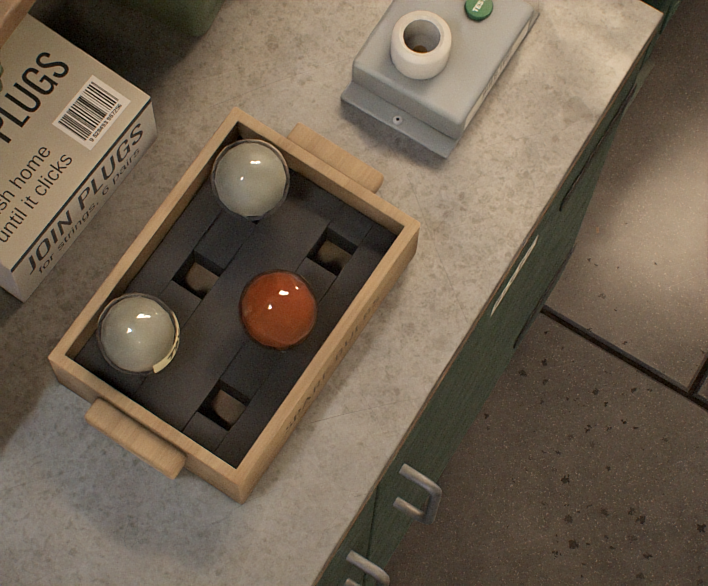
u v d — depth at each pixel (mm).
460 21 1504
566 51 1542
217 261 1439
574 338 2390
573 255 2427
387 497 1593
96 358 1412
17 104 1435
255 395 1406
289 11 1548
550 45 1544
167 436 1367
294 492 1419
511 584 2288
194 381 1408
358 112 1521
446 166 1507
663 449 2346
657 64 2516
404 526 1948
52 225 1415
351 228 1450
